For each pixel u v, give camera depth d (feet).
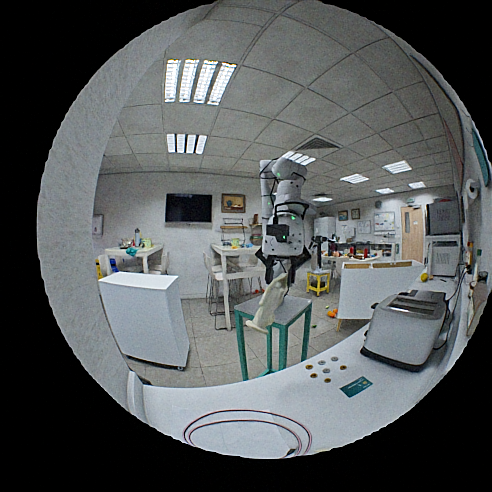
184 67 2.412
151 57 0.634
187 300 9.549
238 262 11.572
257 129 6.079
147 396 0.504
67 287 0.290
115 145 4.834
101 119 0.489
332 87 3.432
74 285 0.373
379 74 2.295
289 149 7.936
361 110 4.207
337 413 0.547
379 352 1.071
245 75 3.154
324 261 23.140
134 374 0.610
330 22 0.993
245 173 11.378
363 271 5.703
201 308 8.616
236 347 5.227
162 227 9.397
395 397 0.420
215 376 3.449
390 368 0.866
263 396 0.885
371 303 5.427
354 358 1.253
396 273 5.054
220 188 11.216
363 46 1.491
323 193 17.327
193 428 0.334
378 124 4.738
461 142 1.089
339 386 0.889
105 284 2.917
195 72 2.720
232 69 2.940
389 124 4.499
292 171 1.644
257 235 11.697
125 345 2.847
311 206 1.358
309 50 2.157
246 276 6.984
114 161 6.218
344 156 8.206
